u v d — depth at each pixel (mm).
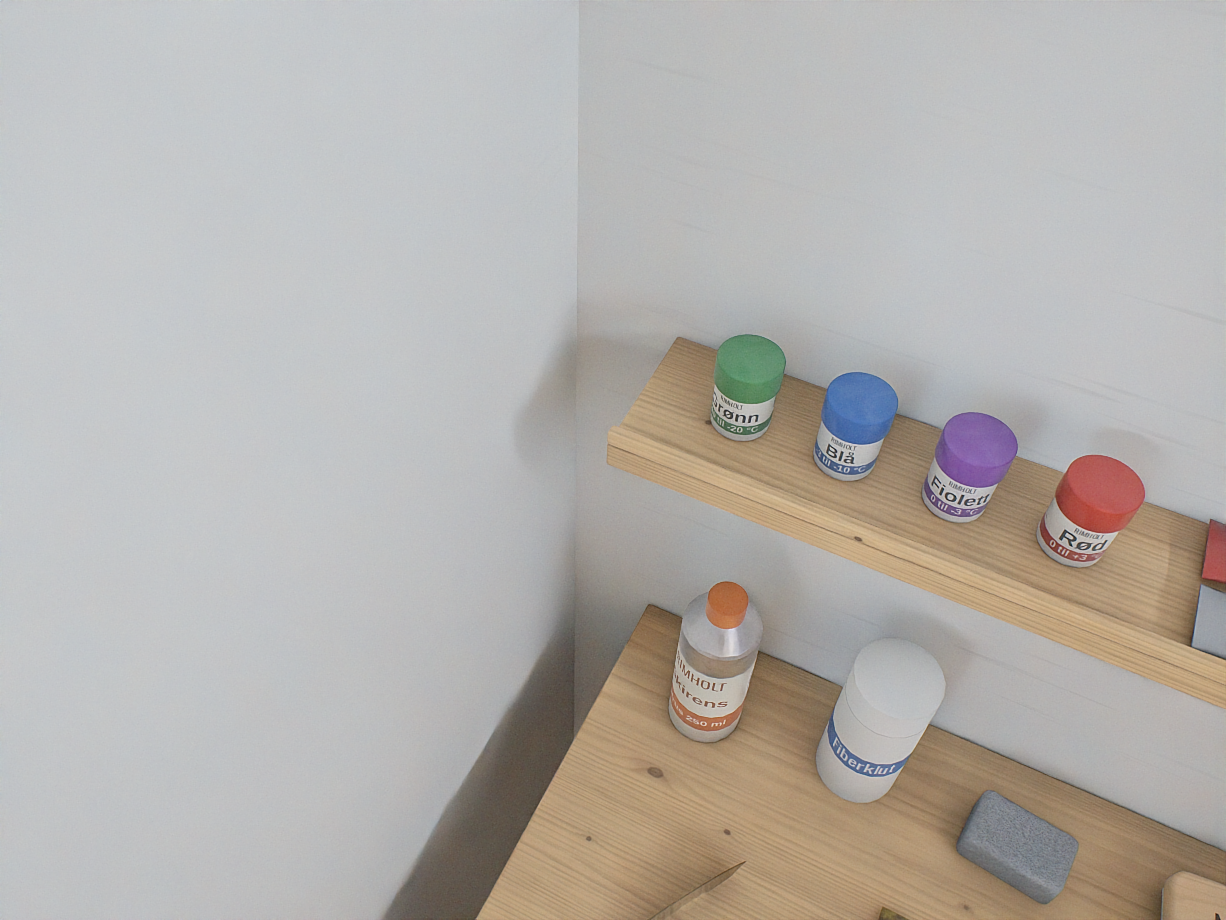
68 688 350
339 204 391
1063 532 525
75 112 270
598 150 570
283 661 480
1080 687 705
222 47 309
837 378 551
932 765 793
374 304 440
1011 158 469
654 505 779
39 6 250
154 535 362
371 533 515
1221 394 504
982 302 529
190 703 421
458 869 904
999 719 773
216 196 329
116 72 277
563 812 761
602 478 785
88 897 405
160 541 366
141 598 368
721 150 535
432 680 671
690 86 517
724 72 503
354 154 388
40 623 326
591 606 930
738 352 561
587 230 615
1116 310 498
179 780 435
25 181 264
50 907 385
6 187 260
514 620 789
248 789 494
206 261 336
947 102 464
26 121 258
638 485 770
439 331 503
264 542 428
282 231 366
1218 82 410
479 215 498
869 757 714
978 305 531
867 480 571
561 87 529
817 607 777
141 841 425
